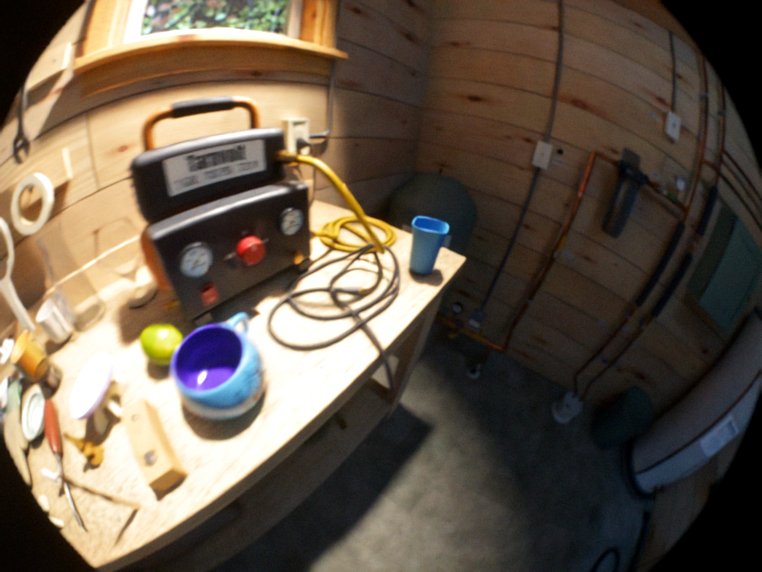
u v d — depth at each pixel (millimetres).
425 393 1150
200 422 186
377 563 461
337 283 407
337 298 357
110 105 172
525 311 1164
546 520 512
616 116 457
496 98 772
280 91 480
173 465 123
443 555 479
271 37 326
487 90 775
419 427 993
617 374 850
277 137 307
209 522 280
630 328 745
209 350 242
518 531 509
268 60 387
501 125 829
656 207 488
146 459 108
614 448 707
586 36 320
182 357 201
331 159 757
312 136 623
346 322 336
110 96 160
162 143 324
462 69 779
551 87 589
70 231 206
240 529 395
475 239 1191
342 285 404
